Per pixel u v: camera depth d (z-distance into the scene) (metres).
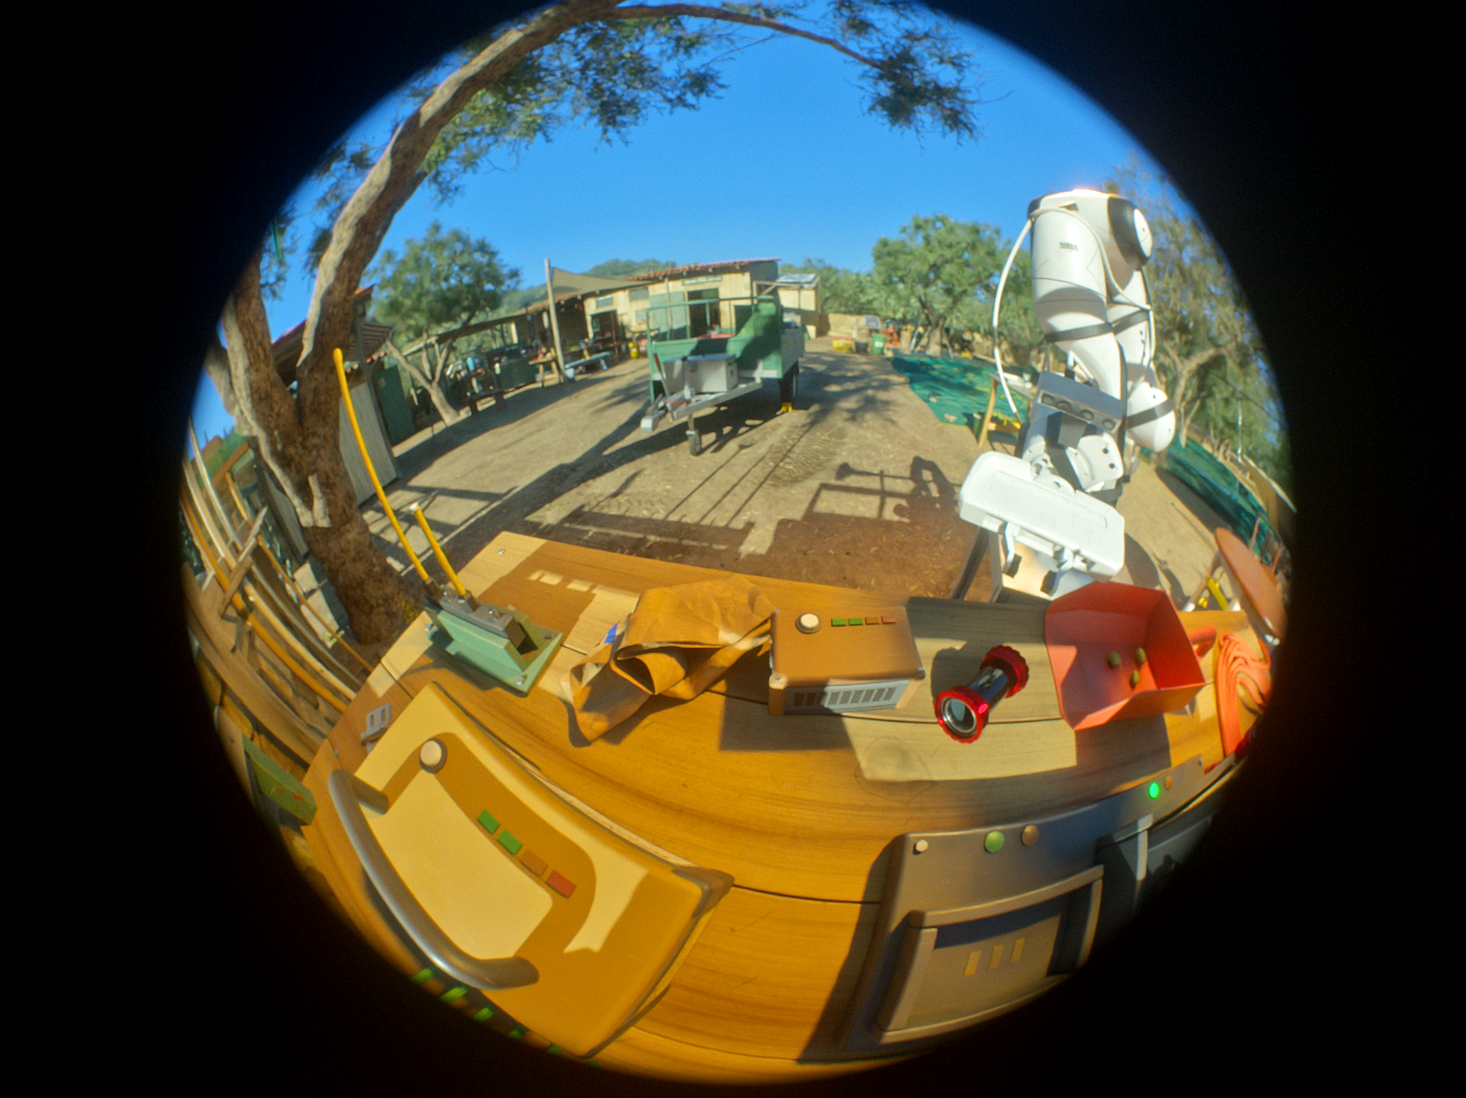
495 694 0.268
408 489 3.105
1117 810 0.080
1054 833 0.100
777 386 4.941
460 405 8.795
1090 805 0.101
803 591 0.376
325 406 0.714
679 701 0.275
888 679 0.223
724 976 0.082
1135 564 1.335
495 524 2.201
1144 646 0.206
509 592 0.390
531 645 0.309
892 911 0.100
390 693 0.238
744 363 2.839
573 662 0.308
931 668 0.277
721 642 0.294
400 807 0.069
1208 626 0.111
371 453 2.955
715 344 2.799
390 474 3.346
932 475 2.422
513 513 2.314
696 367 2.548
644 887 0.072
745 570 1.694
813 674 0.229
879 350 8.463
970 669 0.267
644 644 0.262
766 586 0.386
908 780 0.197
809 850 0.165
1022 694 0.230
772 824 0.184
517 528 2.133
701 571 0.413
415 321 5.491
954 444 2.958
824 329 14.630
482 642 0.272
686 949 0.077
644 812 0.192
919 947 0.063
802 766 0.221
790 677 0.229
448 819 0.076
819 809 0.190
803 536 1.889
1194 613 0.195
